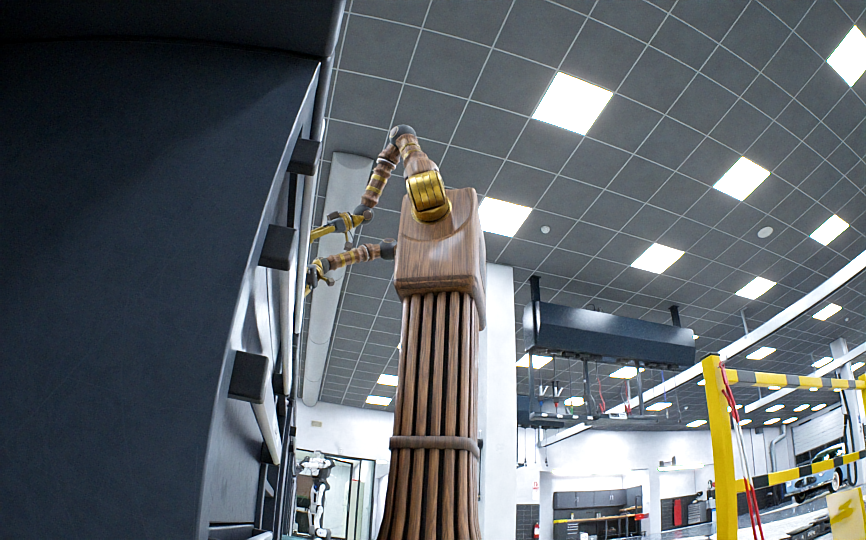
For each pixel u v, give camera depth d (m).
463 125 4.319
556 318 6.029
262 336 0.672
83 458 0.268
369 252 1.901
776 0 2.591
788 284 6.376
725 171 4.462
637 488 14.514
